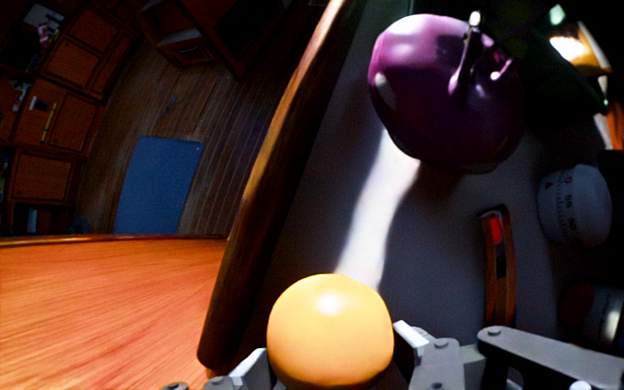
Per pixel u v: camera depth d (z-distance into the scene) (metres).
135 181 1.313
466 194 0.107
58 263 0.224
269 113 1.013
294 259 0.145
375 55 0.069
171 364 0.177
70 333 0.140
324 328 0.078
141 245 0.454
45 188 1.207
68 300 0.176
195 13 0.480
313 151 0.134
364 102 0.119
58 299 0.167
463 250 0.111
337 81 0.122
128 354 0.162
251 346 0.161
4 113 0.553
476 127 0.053
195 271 0.438
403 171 0.119
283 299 0.099
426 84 0.056
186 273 0.408
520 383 0.093
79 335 0.146
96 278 0.247
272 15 0.784
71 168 1.399
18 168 0.855
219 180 1.128
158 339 0.202
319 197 0.136
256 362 0.091
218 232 1.158
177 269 0.409
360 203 0.129
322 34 0.084
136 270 0.329
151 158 1.255
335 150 0.130
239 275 0.115
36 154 0.975
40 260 0.201
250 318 0.158
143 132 1.271
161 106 1.209
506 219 0.082
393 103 0.072
